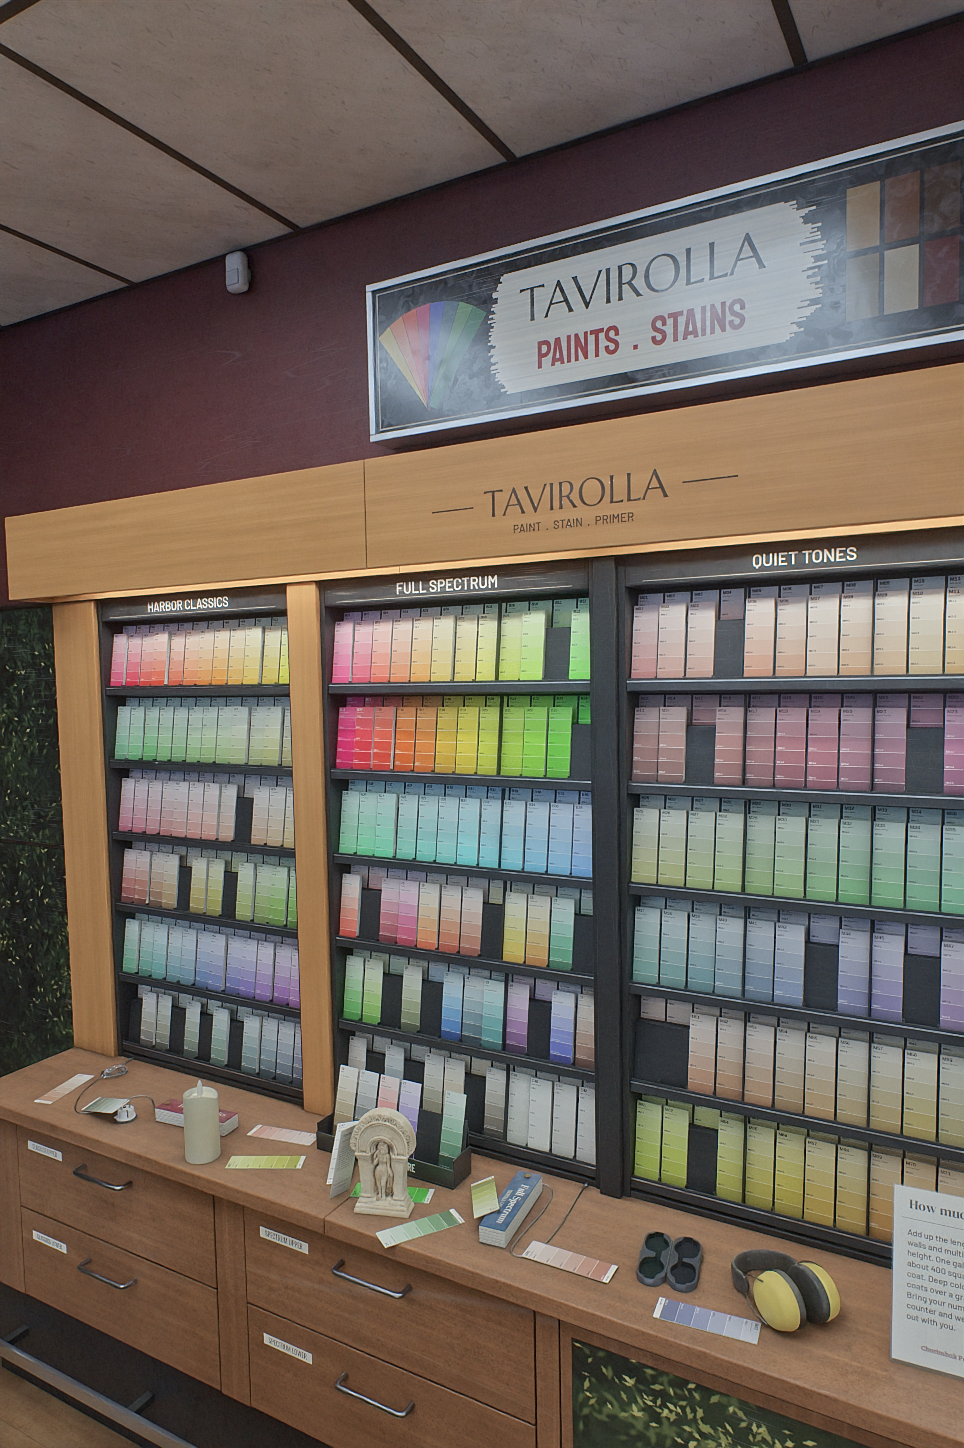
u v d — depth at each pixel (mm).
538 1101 1991
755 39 1668
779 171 1704
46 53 1667
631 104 1853
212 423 2559
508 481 1734
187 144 1961
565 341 1940
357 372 2309
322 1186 1933
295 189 2151
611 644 1792
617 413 1983
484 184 2102
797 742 1679
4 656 3059
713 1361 1440
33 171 2051
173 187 2131
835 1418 1353
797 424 1475
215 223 2304
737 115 1821
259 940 2414
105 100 1806
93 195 2158
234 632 2345
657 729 1814
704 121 1853
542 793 1982
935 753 1571
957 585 1567
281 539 2015
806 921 1726
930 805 1553
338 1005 2221
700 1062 1806
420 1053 2182
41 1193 2321
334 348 2338
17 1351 2342
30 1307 2430
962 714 1551
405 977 2158
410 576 2030
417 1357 1765
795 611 1673
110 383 2749
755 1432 1444
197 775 2490
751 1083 1753
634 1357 1539
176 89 1777
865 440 1427
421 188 2157
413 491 1839
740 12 1598
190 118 1870
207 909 2440
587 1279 1621
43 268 2536
